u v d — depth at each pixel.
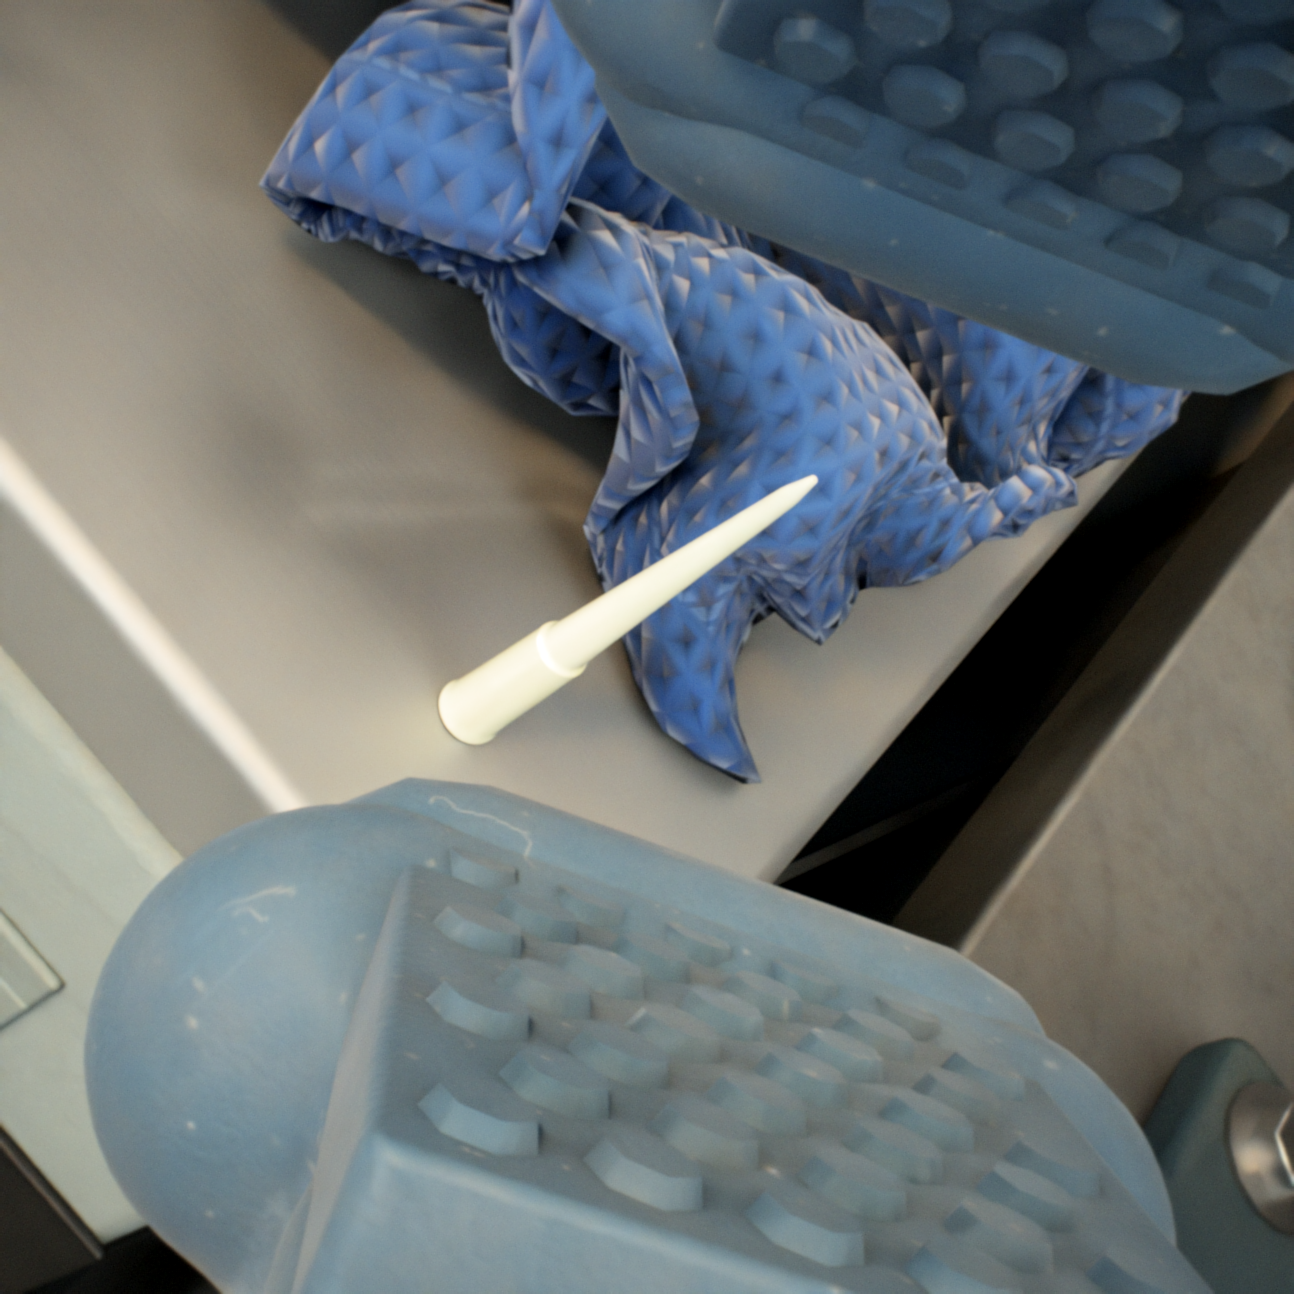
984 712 0.619
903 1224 0.054
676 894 0.077
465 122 0.179
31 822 0.206
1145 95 0.068
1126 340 0.082
